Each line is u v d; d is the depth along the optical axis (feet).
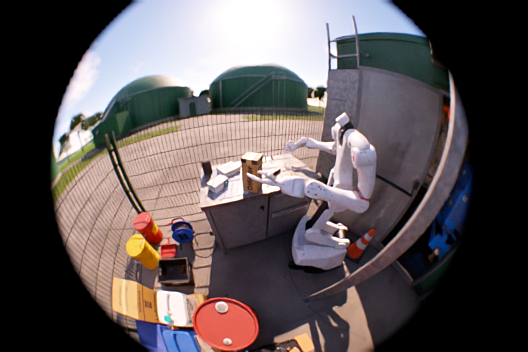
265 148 13.842
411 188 2.300
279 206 3.871
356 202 1.738
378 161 3.300
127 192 3.599
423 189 6.480
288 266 3.643
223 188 3.343
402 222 4.381
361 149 1.444
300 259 3.082
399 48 1.142
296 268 3.602
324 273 3.407
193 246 4.338
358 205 1.733
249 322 1.259
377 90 2.516
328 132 5.326
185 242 4.266
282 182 2.057
